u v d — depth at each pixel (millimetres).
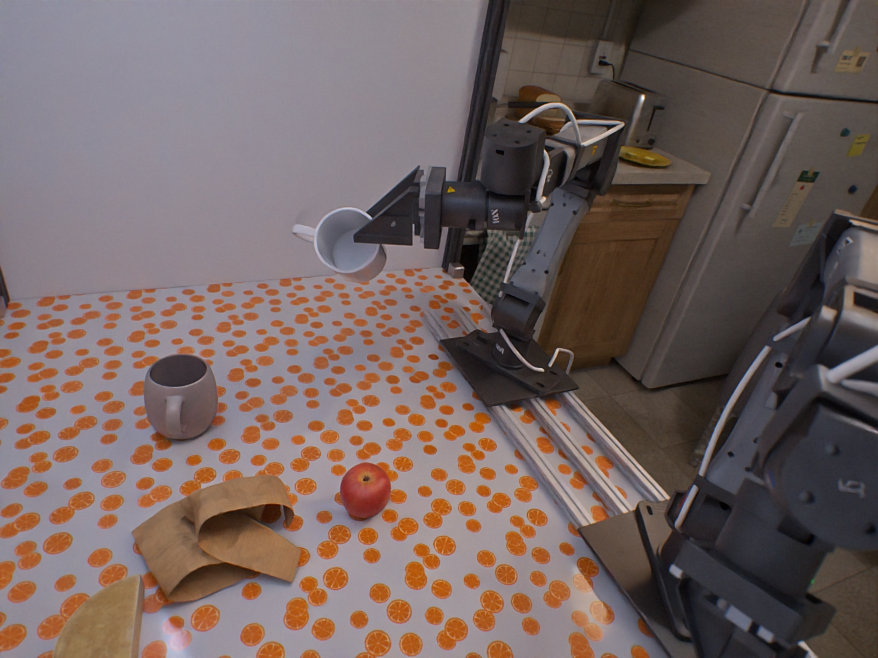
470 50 1105
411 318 1157
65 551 643
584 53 2224
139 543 641
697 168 1982
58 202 960
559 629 652
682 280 2143
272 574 639
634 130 2004
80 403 832
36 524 665
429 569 691
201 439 809
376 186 1183
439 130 1171
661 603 669
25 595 597
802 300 568
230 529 658
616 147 878
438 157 1204
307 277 1233
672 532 694
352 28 997
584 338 2246
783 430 325
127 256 1055
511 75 2155
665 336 2239
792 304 575
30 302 1016
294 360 988
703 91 1975
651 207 1997
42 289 1026
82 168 947
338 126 1082
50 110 886
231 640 590
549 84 2239
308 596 641
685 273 2127
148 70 909
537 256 938
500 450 879
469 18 1071
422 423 903
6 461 731
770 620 327
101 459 755
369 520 737
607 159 898
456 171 1241
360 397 933
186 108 961
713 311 2222
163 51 903
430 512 762
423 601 656
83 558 639
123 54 884
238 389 907
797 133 1849
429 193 652
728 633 371
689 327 2218
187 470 761
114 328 989
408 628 627
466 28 1079
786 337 575
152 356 942
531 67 2169
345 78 1039
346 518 734
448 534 737
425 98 1121
